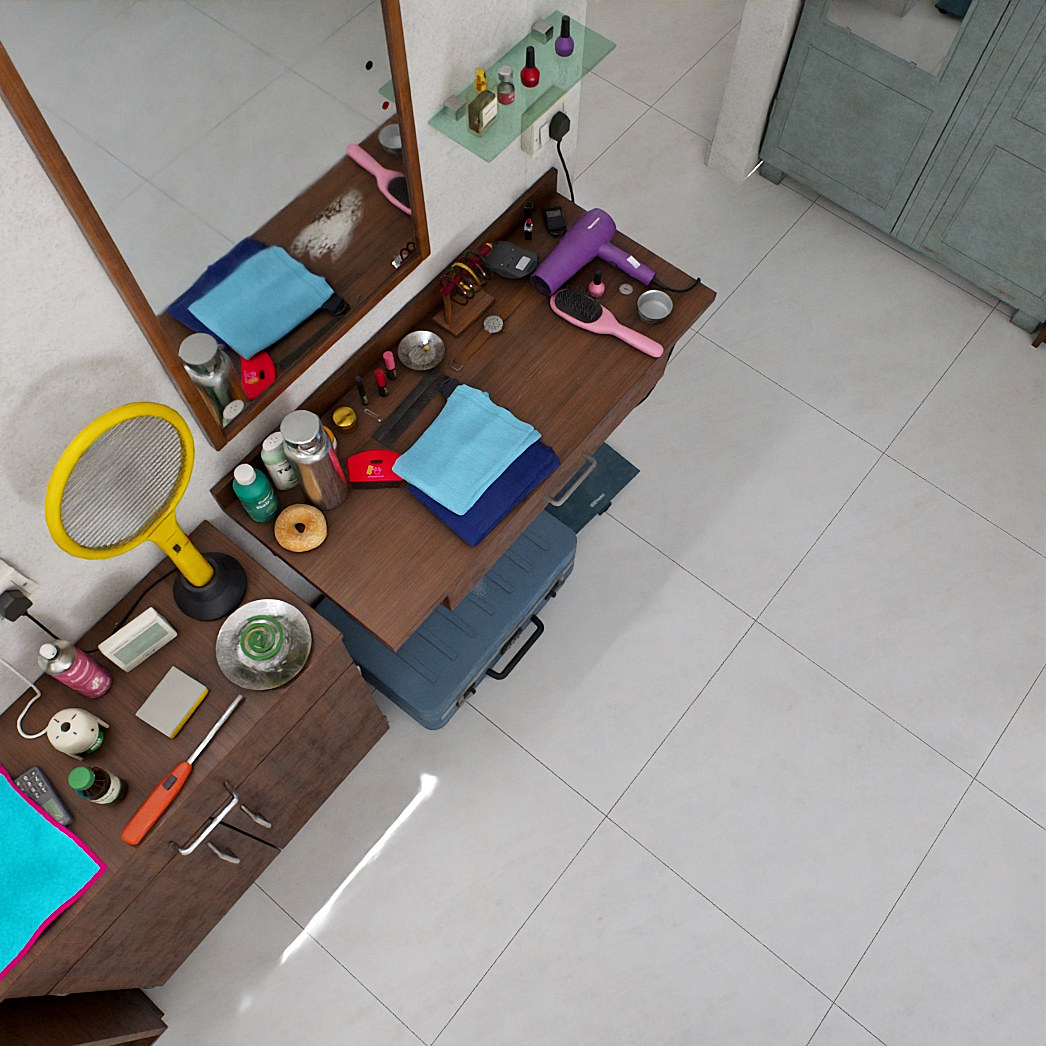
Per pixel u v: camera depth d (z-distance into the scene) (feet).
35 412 4.029
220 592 5.279
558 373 5.972
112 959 5.584
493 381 5.947
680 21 10.862
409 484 5.590
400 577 5.439
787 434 8.790
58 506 3.895
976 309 9.341
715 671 7.918
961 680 7.898
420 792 7.527
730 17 10.891
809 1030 6.889
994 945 7.114
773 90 8.992
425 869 7.304
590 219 6.139
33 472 4.234
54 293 3.733
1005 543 8.377
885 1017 6.924
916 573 8.264
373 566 5.464
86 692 5.050
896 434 8.796
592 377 5.962
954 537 8.397
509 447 5.653
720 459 8.687
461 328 6.053
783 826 7.439
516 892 7.243
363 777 7.570
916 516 8.475
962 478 8.623
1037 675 7.917
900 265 9.544
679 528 8.419
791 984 7.006
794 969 7.045
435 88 4.872
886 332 9.232
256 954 7.067
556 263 6.066
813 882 7.280
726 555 8.321
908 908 7.212
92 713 5.128
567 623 8.074
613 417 6.097
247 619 5.201
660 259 6.319
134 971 6.048
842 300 9.375
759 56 8.623
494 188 5.953
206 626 5.321
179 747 5.060
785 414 8.873
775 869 7.316
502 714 7.770
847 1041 6.863
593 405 5.884
